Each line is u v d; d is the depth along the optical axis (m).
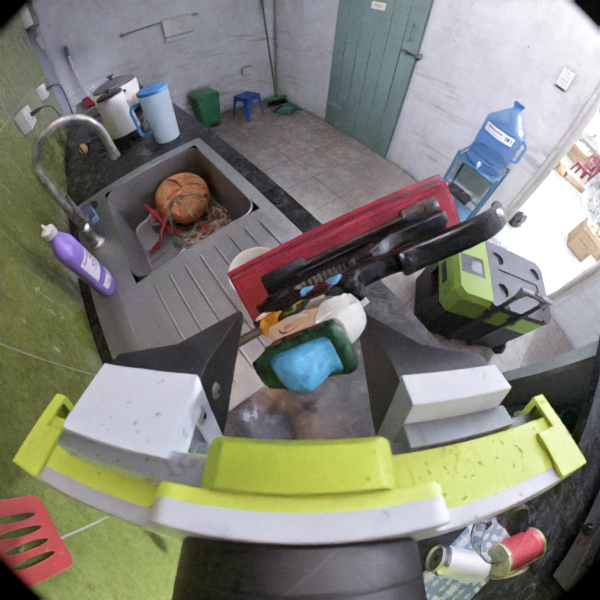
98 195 0.645
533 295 0.727
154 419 0.054
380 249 0.172
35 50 0.539
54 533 0.094
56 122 0.274
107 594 0.088
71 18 0.666
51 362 0.271
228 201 0.773
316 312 0.100
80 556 0.103
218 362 0.089
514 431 0.056
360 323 0.087
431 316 1.202
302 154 2.021
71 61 0.939
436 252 0.116
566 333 1.343
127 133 0.767
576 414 0.594
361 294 0.119
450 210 0.206
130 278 0.516
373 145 2.046
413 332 0.493
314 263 0.211
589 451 0.338
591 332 1.122
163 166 0.732
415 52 1.145
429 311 1.201
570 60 0.463
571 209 2.204
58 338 0.320
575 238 1.698
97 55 1.076
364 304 0.513
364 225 0.211
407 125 1.661
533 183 1.170
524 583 0.198
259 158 1.975
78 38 0.844
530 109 0.854
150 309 0.486
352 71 1.634
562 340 1.348
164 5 1.058
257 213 0.609
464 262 1.005
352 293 0.118
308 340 0.074
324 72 1.869
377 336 0.098
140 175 0.695
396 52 1.243
